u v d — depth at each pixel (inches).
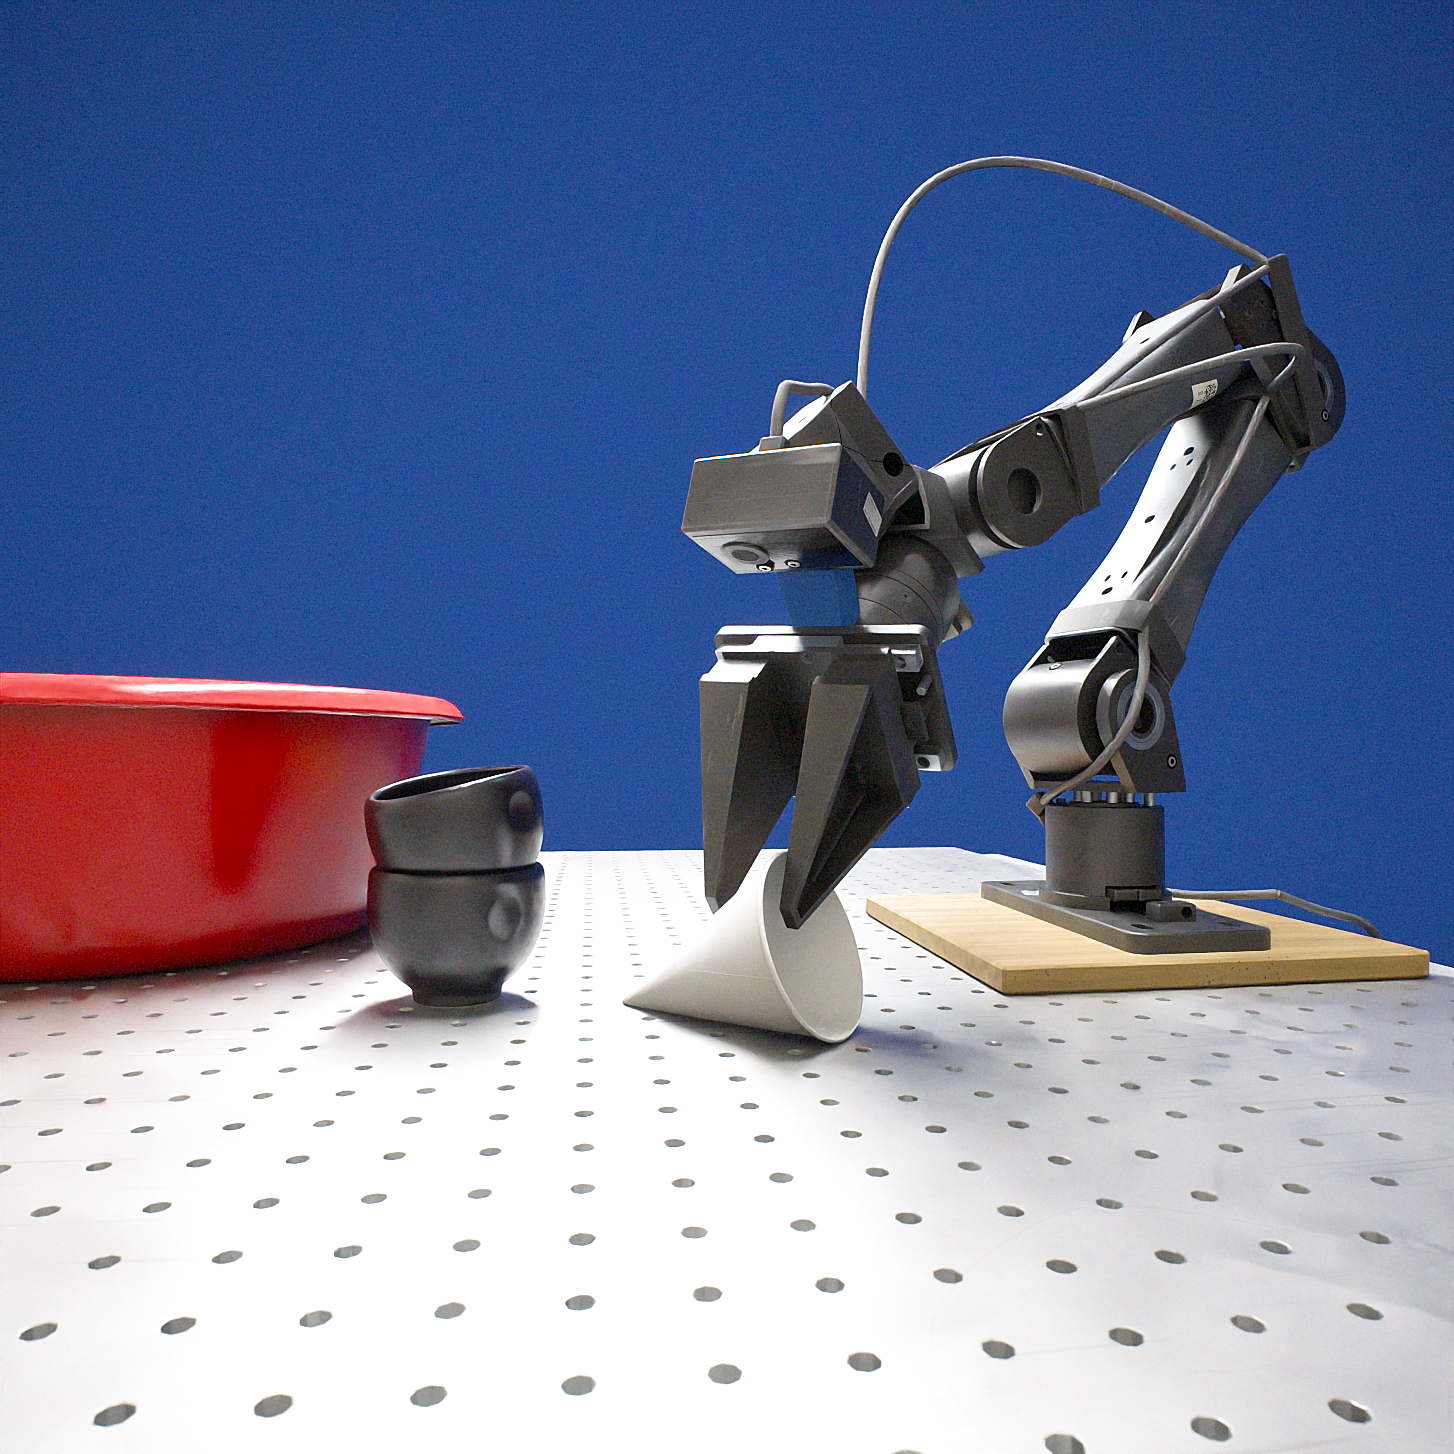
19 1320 7.02
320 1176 9.59
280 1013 15.75
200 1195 9.12
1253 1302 7.36
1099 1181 9.53
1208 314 22.17
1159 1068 12.96
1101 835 20.59
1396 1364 6.55
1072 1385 6.40
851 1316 7.23
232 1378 6.42
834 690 14.95
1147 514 23.05
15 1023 14.79
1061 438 19.84
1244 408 22.96
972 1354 6.75
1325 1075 12.61
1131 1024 15.09
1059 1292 7.54
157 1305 7.27
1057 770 21.55
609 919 24.63
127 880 17.10
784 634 16.61
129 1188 9.24
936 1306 7.36
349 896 20.74
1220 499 21.31
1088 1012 15.81
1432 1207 8.86
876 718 15.07
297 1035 14.38
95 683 15.98
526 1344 6.86
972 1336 6.97
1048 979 16.96
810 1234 8.49
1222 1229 8.52
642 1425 6.02
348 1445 5.81
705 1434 5.95
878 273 21.05
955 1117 11.25
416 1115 11.25
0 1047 13.57
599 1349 6.81
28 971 16.81
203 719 17.52
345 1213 8.82
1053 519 19.80
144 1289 7.48
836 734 14.76
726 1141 10.55
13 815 16.25
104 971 17.39
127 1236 8.31
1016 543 19.32
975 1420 6.07
